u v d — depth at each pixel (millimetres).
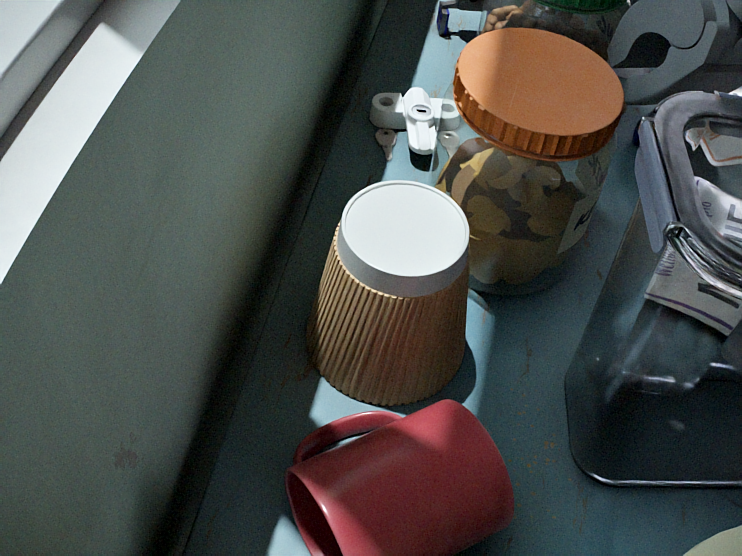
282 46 541
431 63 778
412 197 520
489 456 451
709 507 526
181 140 390
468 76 529
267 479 516
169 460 494
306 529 490
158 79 341
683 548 507
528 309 615
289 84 590
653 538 510
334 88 782
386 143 703
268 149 575
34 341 279
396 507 430
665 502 527
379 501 429
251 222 577
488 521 452
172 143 379
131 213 348
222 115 447
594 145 524
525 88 528
